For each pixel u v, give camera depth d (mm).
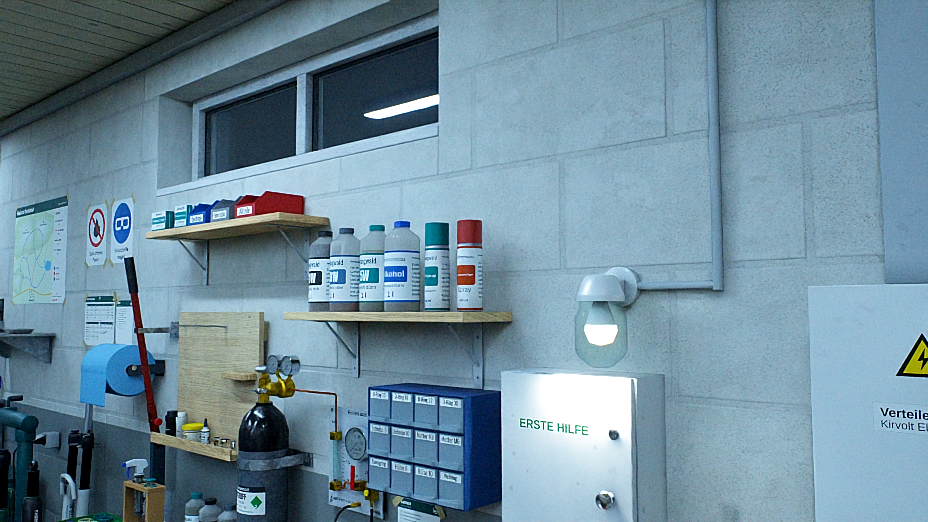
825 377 1113
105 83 3134
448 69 1836
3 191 4037
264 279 2327
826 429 1109
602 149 1533
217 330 2423
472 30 1788
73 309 3321
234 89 2736
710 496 1344
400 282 1738
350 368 2031
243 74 2618
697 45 1403
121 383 2623
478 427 1594
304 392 2163
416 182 1895
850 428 1088
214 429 2406
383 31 2195
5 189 4017
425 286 1694
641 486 1328
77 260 3317
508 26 1714
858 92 1212
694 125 1399
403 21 2140
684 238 1401
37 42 2852
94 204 3223
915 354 1037
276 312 2276
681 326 1397
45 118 3667
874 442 1066
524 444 1466
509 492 1486
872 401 1070
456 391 1668
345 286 1877
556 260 1594
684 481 1379
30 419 2512
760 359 1297
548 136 1623
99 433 3079
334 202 2112
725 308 1342
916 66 1123
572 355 1555
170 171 2890
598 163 1535
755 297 1308
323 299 1953
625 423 1321
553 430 1422
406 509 1856
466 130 1786
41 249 3615
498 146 1717
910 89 1127
